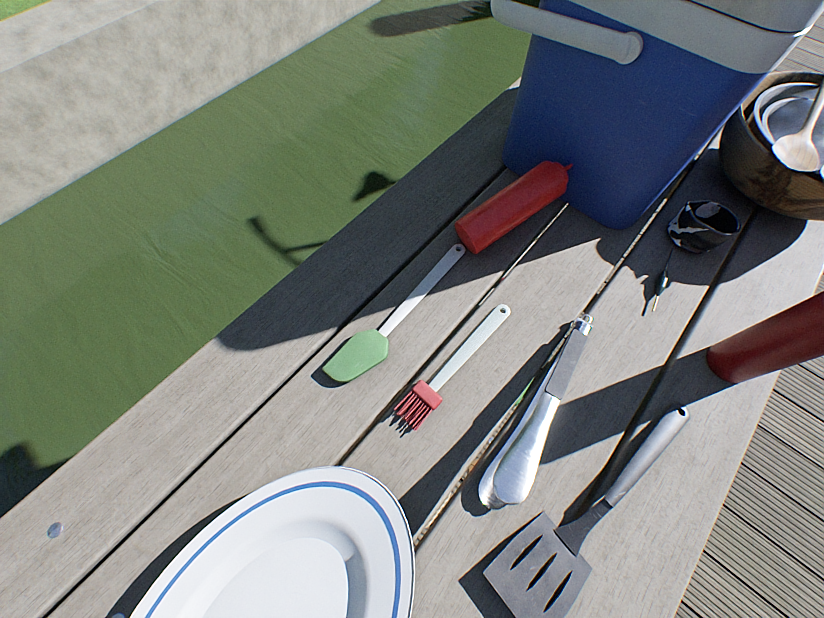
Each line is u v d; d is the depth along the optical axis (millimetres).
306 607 376
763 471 1129
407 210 606
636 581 394
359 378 484
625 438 466
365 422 461
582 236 588
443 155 661
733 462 446
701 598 991
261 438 451
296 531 400
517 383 484
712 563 1025
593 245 580
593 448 451
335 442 450
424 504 422
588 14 412
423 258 566
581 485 433
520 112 555
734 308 536
